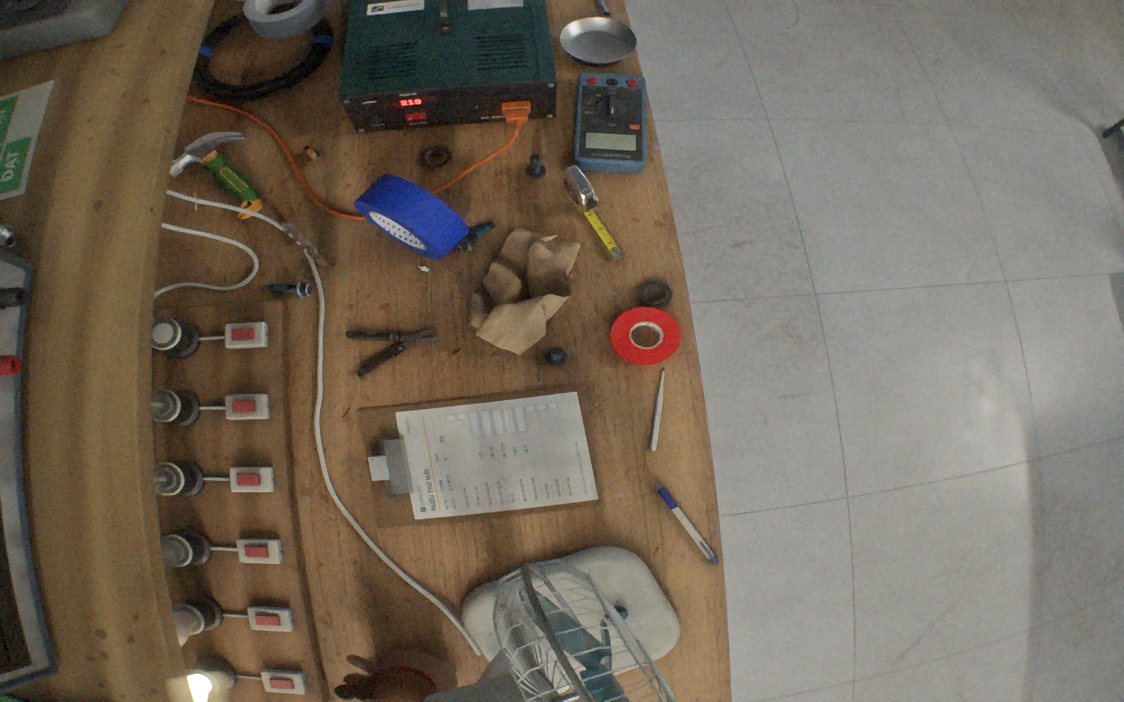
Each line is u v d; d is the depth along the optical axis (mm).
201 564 687
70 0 373
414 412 777
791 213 1710
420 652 677
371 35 821
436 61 806
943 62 1899
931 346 1608
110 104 384
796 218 1707
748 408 1559
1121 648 1312
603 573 695
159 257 833
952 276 1667
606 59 918
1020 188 1760
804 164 1756
